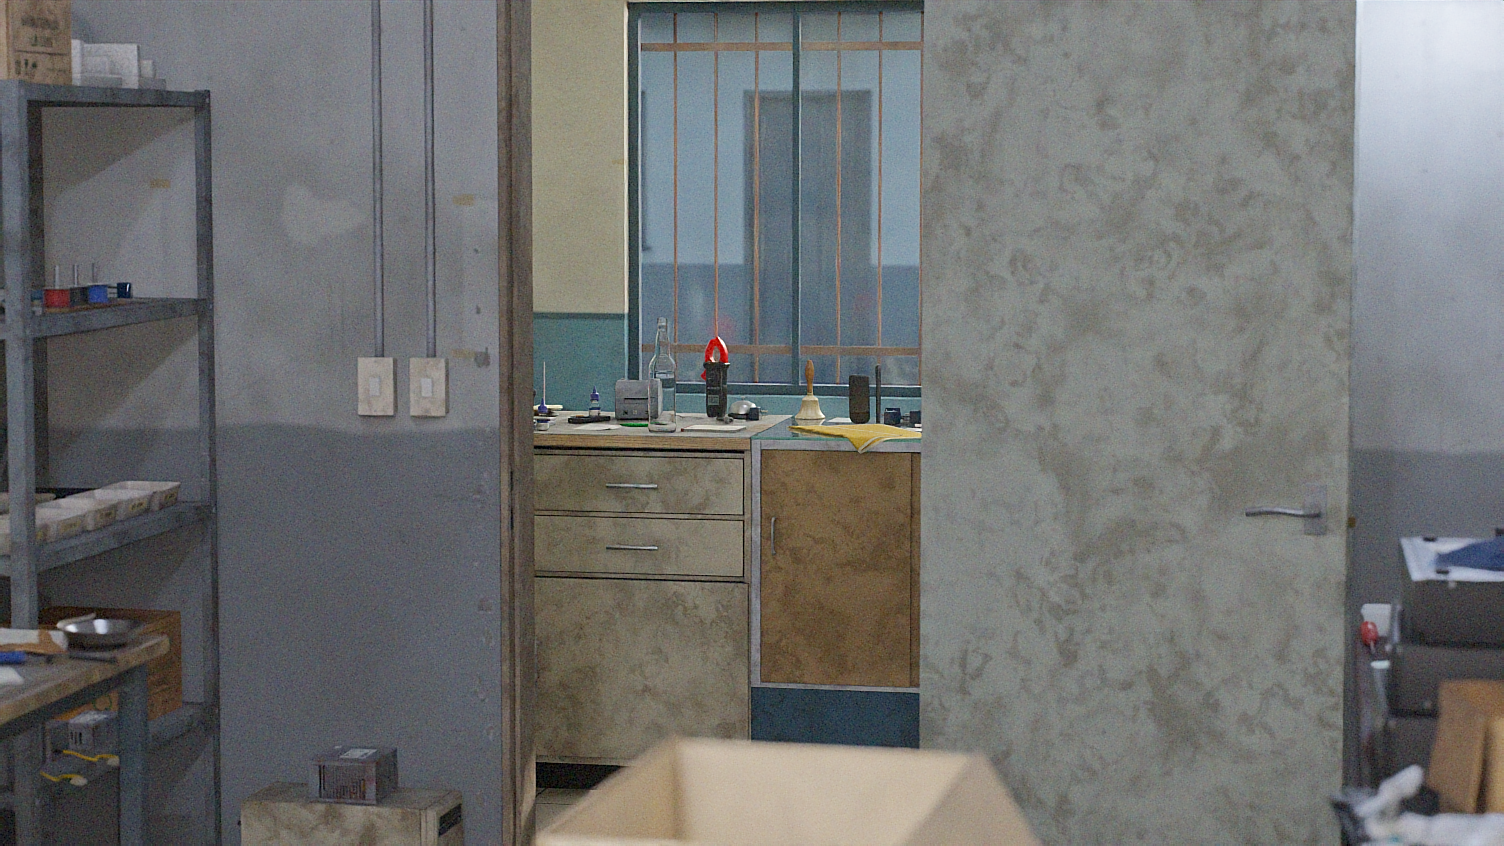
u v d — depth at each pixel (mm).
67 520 5480
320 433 6077
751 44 9421
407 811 5894
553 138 9423
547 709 7702
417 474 6045
